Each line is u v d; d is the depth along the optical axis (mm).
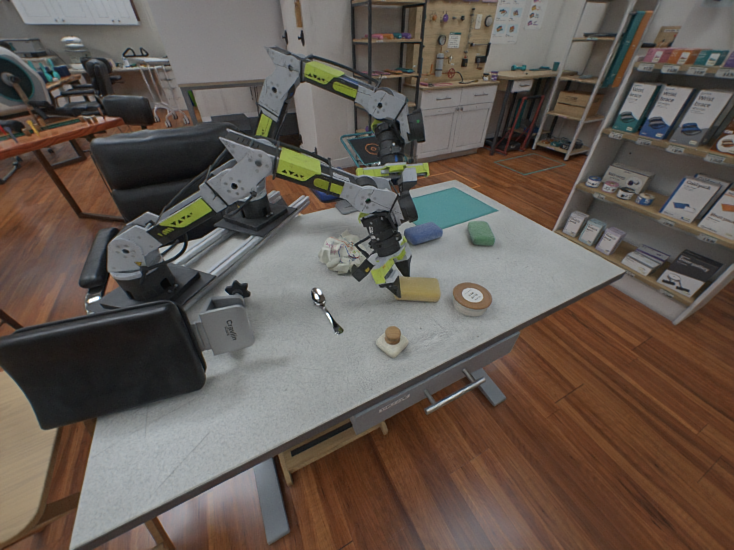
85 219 2468
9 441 531
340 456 1087
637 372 1352
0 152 1516
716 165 1461
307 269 783
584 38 3020
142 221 585
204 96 4799
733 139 1224
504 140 4000
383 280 599
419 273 769
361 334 615
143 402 482
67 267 1965
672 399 1252
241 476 1039
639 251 1732
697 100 1276
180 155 1048
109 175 990
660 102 1383
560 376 1337
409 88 3066
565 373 1349
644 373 1348
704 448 1105
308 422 477
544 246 864
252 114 5246
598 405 1233
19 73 1837
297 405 498
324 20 2520
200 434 463
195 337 505
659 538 910
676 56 1290
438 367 562
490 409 1221
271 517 924
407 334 614
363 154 2643
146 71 5671
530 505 974
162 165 1037
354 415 517
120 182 1006
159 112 5739
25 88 1873
